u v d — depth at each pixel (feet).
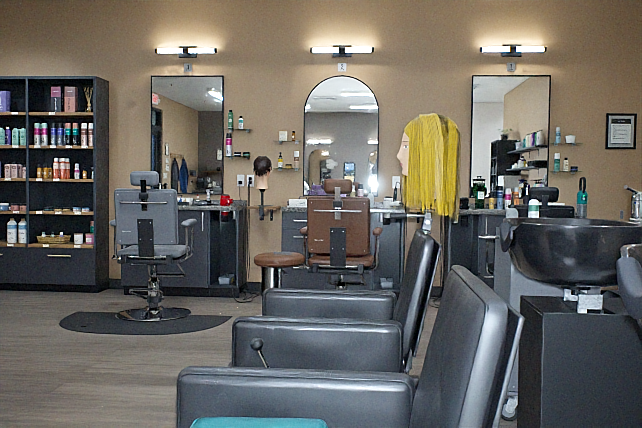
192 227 17.077
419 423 4.059
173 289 19.407
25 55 20.585
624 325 6.874
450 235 18.510
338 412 4.719
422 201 7.235
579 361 6.926
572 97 19.292
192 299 18.906
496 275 10.193
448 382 3.264
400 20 19.604
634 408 6.900
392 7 19.607
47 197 20.675
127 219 15.631
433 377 4.015
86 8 20.364
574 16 19.193
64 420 9.157
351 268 15.755
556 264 6.756
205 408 4.799
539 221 8.243
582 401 6.941
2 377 11.130
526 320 7.701
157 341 13.822
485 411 3.103
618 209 19.316
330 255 15.403
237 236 19.006
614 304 7.480
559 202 19.446
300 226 18.776
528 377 7.557
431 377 4.061
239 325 6.732
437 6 19.499
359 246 15.291
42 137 19.805
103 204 20.121
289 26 19.879
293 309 8.540
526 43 19.335
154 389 10.595
